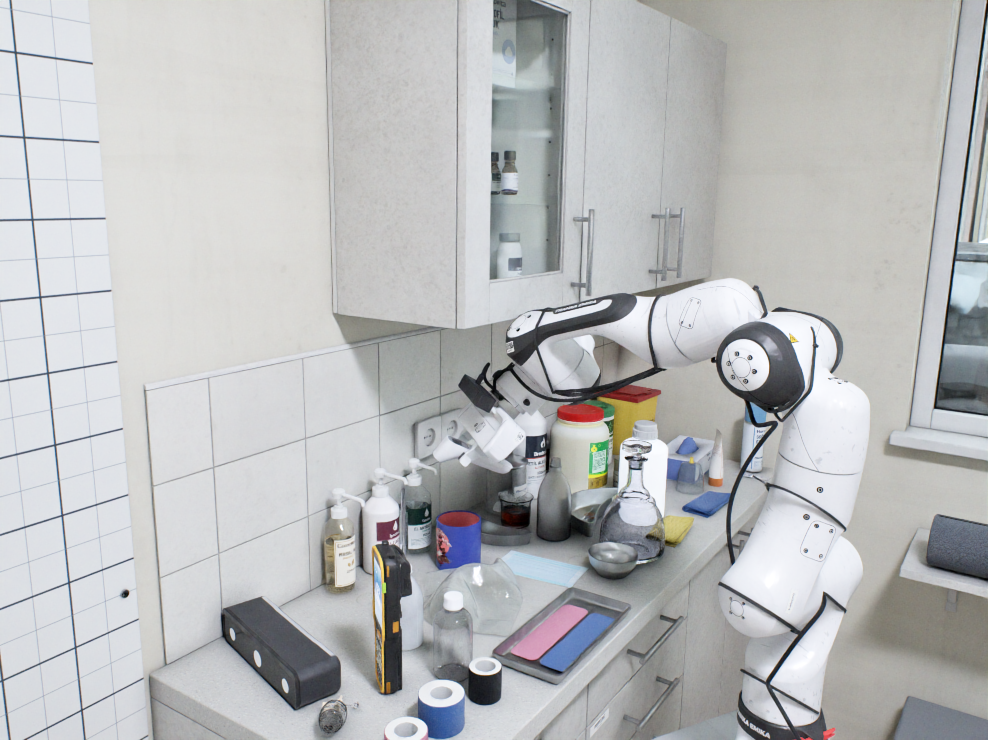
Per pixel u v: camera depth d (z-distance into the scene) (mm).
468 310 1367
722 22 2244
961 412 2165
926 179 2038
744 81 2238
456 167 1323
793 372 1053
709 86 2129
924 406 2184
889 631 2267
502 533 1819
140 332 1208
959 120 2034
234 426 1366
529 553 1747
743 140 2265
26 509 1096
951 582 1879
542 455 2037
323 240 1487
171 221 1227
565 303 1640
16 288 1049
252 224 1351
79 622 1181
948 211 2079
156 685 1285
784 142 2207
